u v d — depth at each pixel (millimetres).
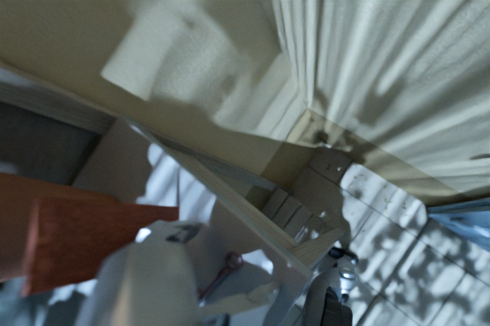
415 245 946
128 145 279
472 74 269
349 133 754
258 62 489
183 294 92
